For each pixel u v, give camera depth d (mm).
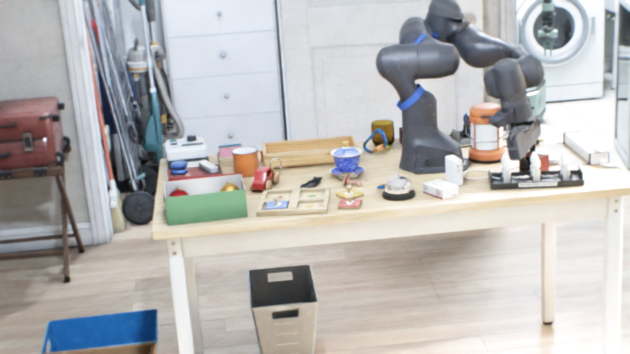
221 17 5959
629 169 5757
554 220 3208
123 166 6323
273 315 4071
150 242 5135
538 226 5025
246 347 4007
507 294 4319
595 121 6714
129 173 5314
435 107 3379
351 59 4918
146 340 3753
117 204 5316
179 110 6101
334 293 4432
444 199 3141
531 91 6453
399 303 4299
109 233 5193
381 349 3925
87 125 4968
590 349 3828
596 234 4884
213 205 3069
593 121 6714
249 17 5977
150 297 4508
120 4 6022
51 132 4542
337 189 3290
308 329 3752
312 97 4983
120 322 3726
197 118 6127
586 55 7115
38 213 5084
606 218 3236
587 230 4938
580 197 3145
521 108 3244
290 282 4048
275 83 6113
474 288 4394
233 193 3067
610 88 7508
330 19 4859
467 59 3507
